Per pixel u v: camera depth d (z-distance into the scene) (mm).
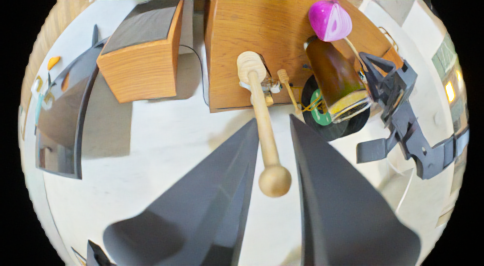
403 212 393
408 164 492
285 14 174
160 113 436
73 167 111
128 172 344
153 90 288
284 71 314
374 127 644
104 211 255
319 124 348
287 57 279
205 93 493
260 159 448
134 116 411
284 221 387
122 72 199
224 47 226
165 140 410
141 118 415
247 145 55
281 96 444
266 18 180
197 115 459
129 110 413
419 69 283
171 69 250
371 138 602
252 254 328
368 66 140
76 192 213
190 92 483
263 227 371
